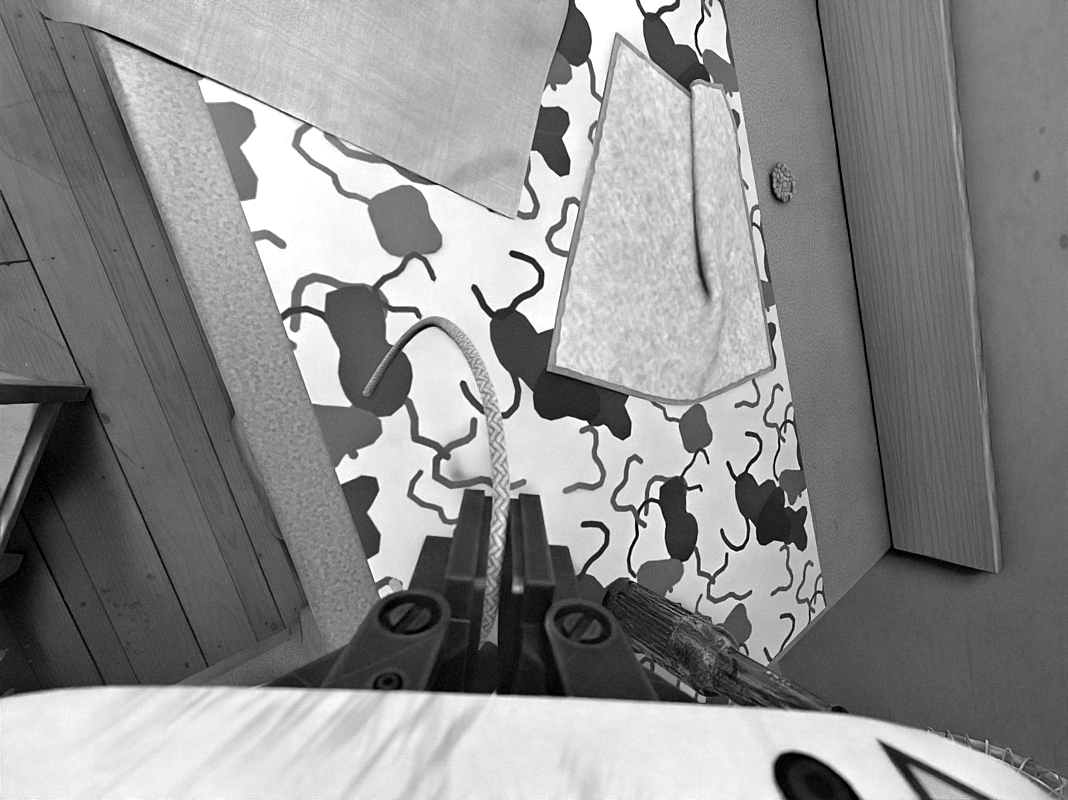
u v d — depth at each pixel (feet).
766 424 1.372
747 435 1.326
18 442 2.232
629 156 1.073
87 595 2.725
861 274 1.608
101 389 2.744
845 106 1.500
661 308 1.132
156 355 2.873
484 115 0.888
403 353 0.819
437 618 0.232
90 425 2.721
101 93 2.726
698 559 1.226
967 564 1.608
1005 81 1.242
